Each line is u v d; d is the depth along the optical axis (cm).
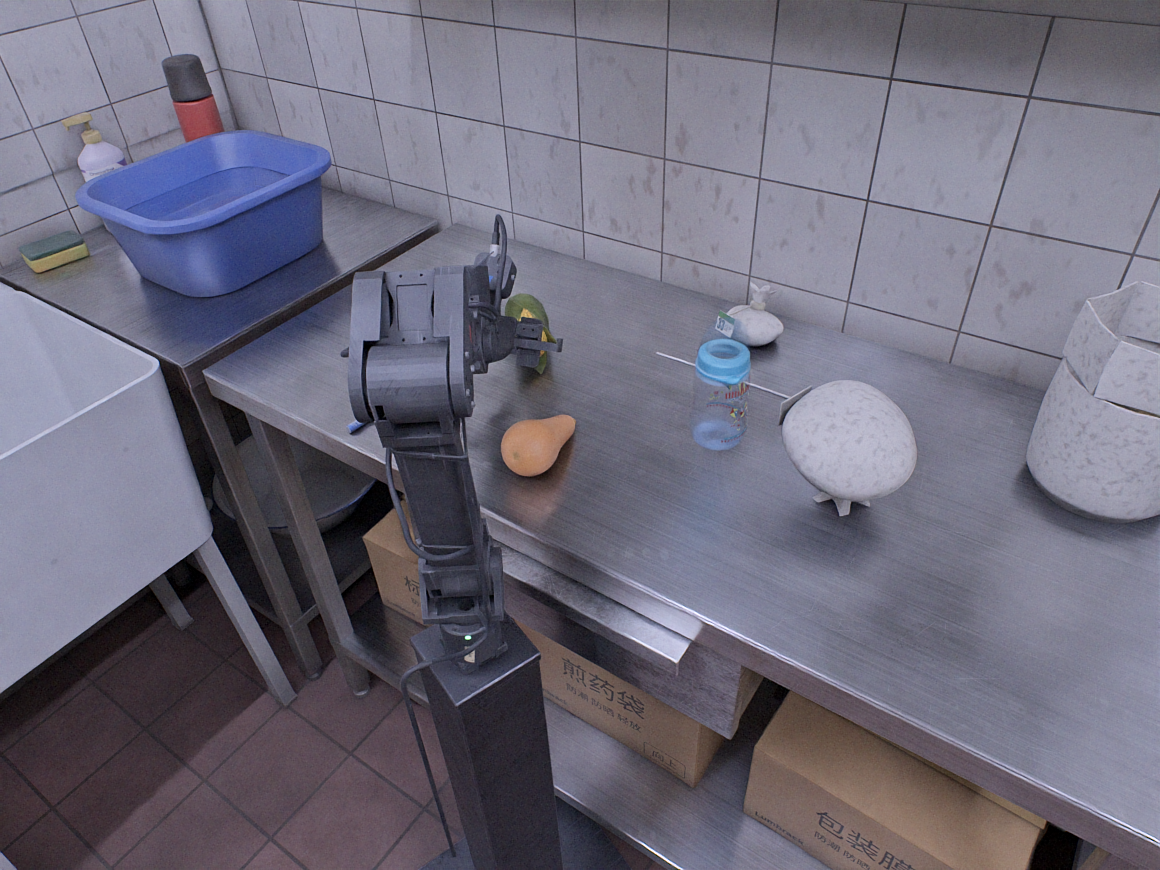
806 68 101.3
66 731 170.4
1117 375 78.1
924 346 112.4
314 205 142.5
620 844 147.4
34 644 118.1
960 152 96.4
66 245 146.2
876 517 90.1
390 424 61.5
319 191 143.0
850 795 111.9
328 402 111.4
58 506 112.9
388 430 62.0
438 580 78.8
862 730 119.1
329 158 140.7
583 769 137.6
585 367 114.8
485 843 104.6
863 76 98.0
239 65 165.0
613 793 134.2
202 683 177.8
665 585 84.1
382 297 64.7
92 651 185.8
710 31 105.7
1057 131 89.6
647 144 120.3
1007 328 104.4
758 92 106.4
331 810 154.7
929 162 99.0
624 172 125.3
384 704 171.7
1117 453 81.1
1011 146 92.9
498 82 129.8
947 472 95.0
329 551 178.9
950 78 92.8
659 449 100.6
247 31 157.9
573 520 91.9
